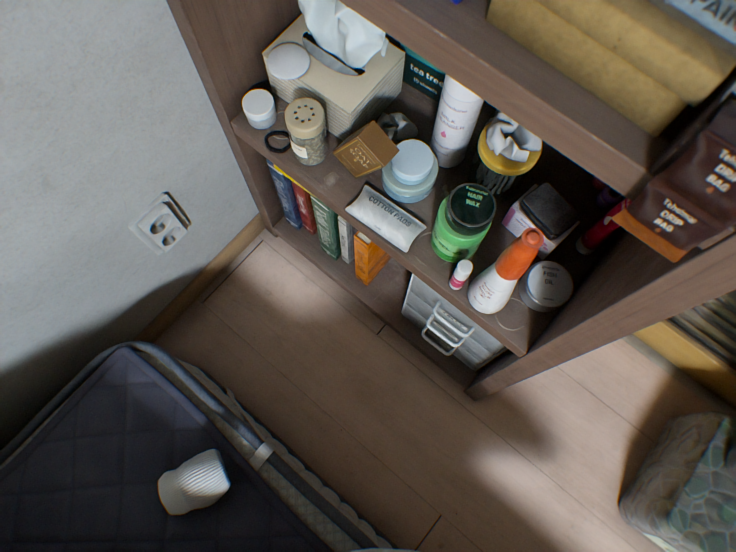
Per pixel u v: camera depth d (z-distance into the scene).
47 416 0.833
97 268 0.822
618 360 1.112
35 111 0.564
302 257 1.178
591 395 1.090
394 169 0.680
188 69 0.704
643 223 0.320
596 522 1.019
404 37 0.358
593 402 1.086
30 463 0.799
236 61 0.697
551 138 0.336
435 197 0.733
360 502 1.029
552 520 1.020
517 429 1.070
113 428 0.811
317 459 1.053
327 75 0.697
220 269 1.152
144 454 0.798
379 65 0.702
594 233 0.658
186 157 0.822
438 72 0.723
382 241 0.715
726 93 0.261
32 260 0.701
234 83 0.723
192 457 0.796
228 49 0.670
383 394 1.090
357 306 1.145
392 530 1.015
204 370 1.093
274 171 0.915
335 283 1.161
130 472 0.792
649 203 0.306
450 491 1.036
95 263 0.811
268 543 0.764
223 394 0.973
